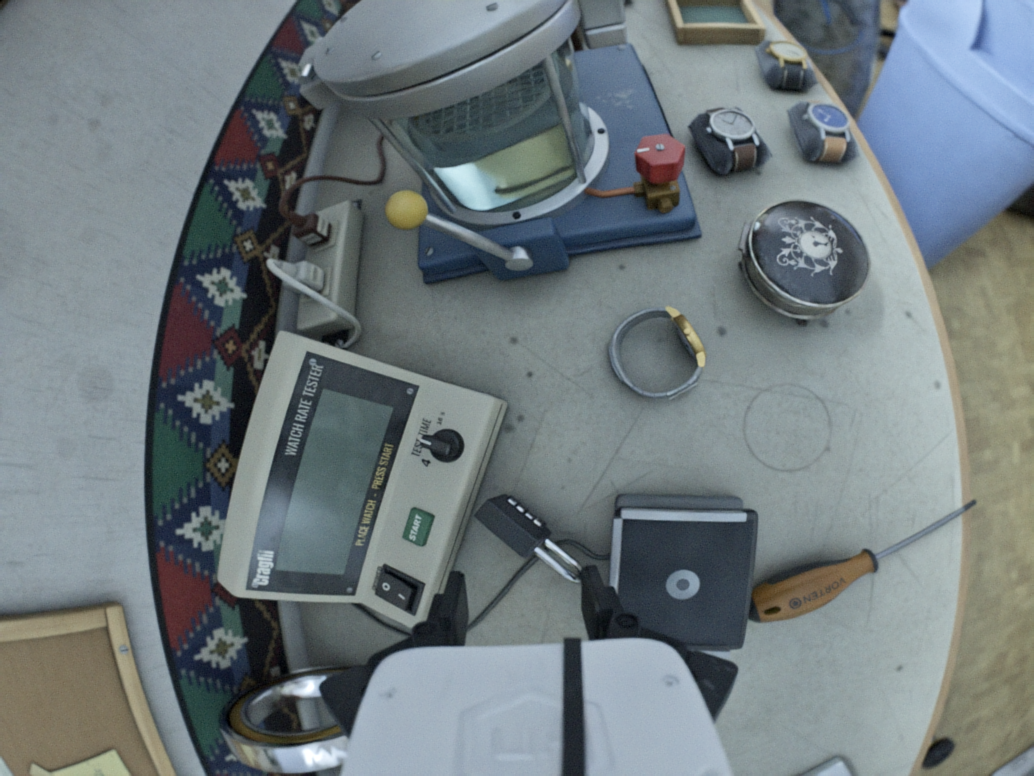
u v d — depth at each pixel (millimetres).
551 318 308
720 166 266
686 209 259
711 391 264
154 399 239
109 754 107
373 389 257
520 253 263
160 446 240
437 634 138
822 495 228
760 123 280
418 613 260
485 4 132
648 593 195
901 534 203
